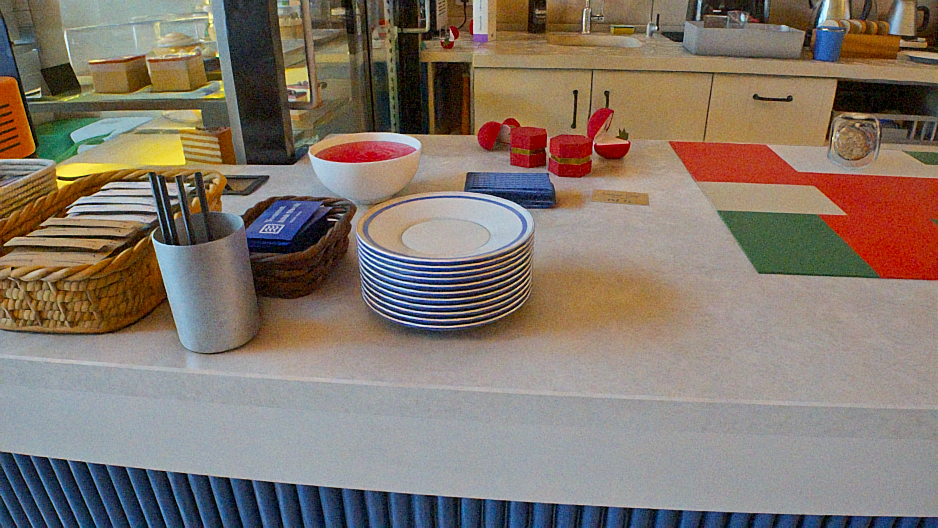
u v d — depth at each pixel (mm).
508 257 480
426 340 502
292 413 474
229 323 478
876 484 450
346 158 764
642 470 465
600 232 691
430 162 928
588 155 859
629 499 480
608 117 923
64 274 468
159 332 514
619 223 714
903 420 422
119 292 500
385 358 480
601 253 643
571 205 766
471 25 2349
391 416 465
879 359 467
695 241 668
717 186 819
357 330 516
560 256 637
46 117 2893
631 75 1951
